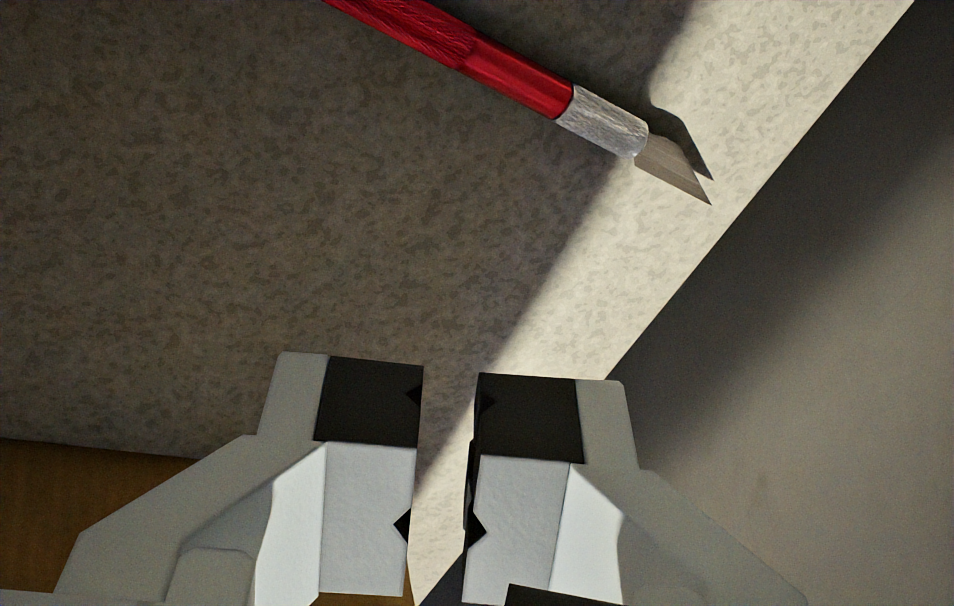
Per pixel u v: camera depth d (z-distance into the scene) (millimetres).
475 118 263
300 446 110
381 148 264
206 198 263
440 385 316
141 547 95
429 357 308
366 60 249
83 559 93
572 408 120
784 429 311
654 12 255
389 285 290
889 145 305
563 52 257
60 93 240
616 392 124
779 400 315
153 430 306
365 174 267
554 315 307
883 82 313
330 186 268
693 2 255
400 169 268
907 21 311
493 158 271
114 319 280
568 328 311
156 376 294
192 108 248
